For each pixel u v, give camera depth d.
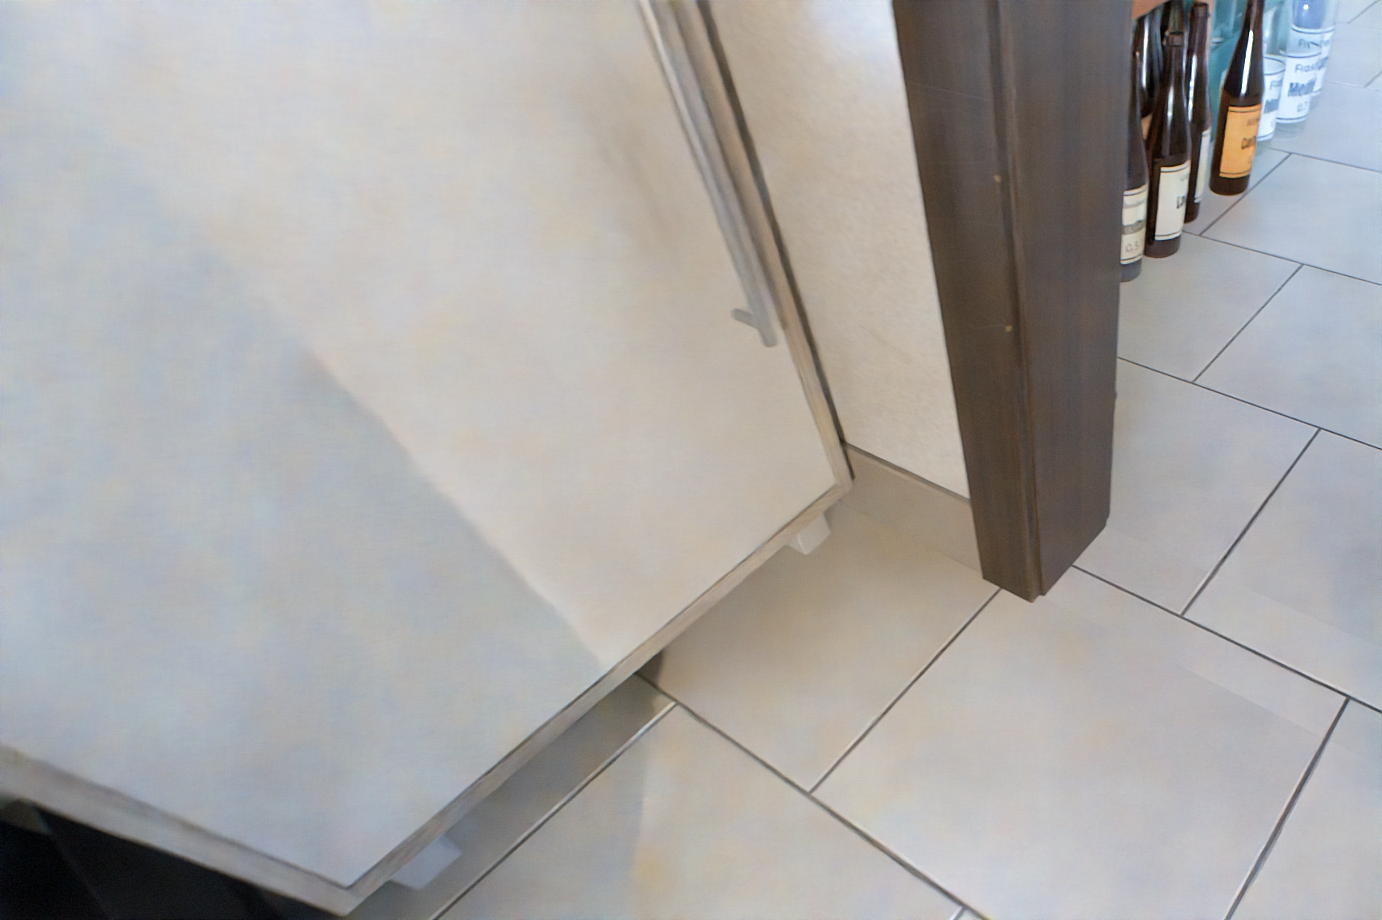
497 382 0.447
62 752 0.364
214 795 0.424
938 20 0.377
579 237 0.448
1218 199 1.202
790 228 0.572
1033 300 0.496
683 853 0.599
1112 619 0.718
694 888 0.582
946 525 0.731
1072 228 0.496
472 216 0.402
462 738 0.531
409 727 0.497
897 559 0.775
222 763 0.420
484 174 0.398
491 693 0.533
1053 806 0.610
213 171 0.321
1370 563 0.746
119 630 0.362
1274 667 0.679
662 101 0.452
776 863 0.591
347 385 0.390
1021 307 0.496
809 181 0.526
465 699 0.519
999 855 0.588
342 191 0.357
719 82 0.473
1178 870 0.575
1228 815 0.599
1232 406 0.897
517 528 0.496
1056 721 0.656
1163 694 0.667
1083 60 0.430
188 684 0.392
